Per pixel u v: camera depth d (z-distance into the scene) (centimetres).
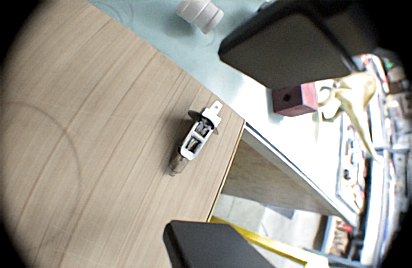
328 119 33.2
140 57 9.8
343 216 42.1
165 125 10.2
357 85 26.8
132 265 8.3
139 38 9.9
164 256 9.3
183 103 11.0
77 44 7.9
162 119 10.2
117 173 8.6
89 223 7.5
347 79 28.5
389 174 138.3
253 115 24.7
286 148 28.3
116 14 15.9
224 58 6.0
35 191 6.4
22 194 6.1
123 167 8.8
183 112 11.0
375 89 24.0
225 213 115.6
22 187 6.1
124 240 8.3
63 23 7.5
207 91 12.1
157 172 9.7
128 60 9.4
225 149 12.4
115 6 15.8
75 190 7.4
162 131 10.1
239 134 13.3
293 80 5.9
